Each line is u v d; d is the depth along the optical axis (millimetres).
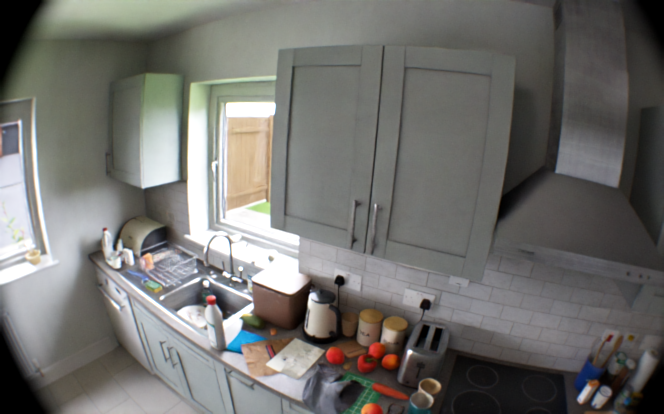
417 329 1250
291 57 1072
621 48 640
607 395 809
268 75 1527
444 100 890
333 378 1166
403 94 941
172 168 1901
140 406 1606
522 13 951
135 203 2219
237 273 1924
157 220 2257
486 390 1089
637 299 686
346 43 1313
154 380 1892
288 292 1425
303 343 1387
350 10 1264
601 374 912
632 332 940
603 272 633
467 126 877
